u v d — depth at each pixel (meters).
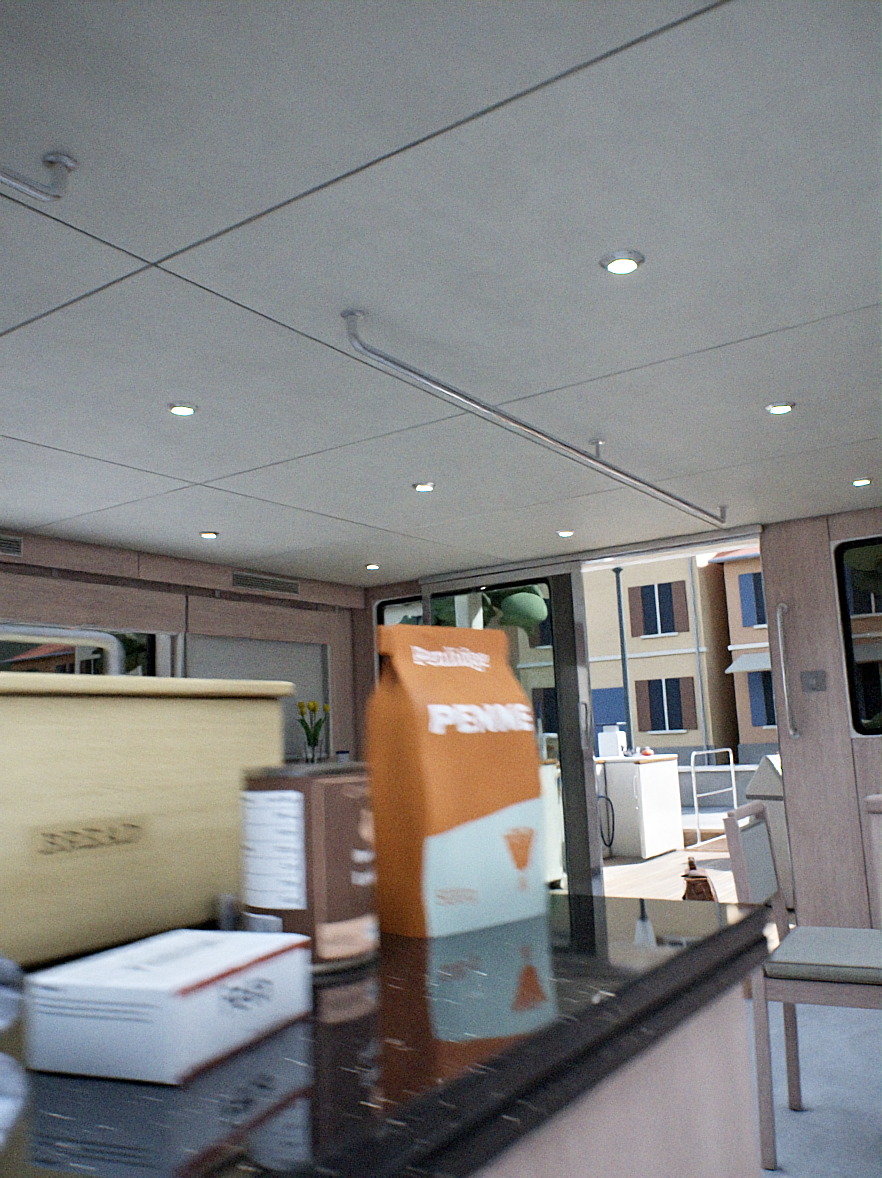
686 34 1.282
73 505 3.532
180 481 3.284
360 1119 0.319
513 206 1.678
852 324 2.245
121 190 1.576
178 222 1.679
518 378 2.485
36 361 2.238
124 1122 0.326
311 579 5.328
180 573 4.565
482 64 1.321
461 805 0.634
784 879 5.440
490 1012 0.436
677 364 2.441
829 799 4.165
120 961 0.412
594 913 0.664
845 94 1.420
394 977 0.509
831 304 2.132
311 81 1.339
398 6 1.210
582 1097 0.425
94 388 2.418
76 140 1.443
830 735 4.188
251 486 3.388
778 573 4.381
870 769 4.086
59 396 2.461
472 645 0.707
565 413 2.773
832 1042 3.154
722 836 9.252
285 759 5.092
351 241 1.770
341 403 2.607
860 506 4.156
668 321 2.181
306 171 1.548
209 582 4.708
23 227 1.672
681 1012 0.524
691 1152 0.548
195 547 4.356
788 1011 2.644
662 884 6.540
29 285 1.878
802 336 2.301
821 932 2.573
